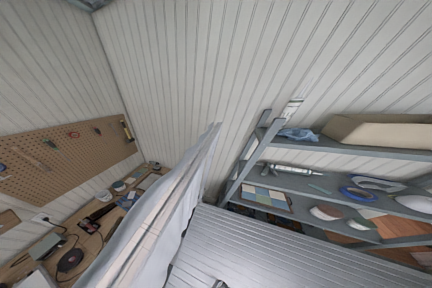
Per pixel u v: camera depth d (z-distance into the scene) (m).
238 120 0.809
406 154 0.374
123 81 0.970
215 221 0.826
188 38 0.623
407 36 0.395
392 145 0.409
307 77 0.547
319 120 0.635
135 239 0.089
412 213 0.501
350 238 1.291
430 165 0.581
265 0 0.456
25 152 0.651
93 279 0.083
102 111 0.978
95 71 0.845
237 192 1.062
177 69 0.746
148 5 0.598
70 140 0.823
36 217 0.798
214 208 0.919
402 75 0.447
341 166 0.745
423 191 0.595
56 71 0.675
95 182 1.127
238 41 0.558
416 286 0.509
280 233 0.730
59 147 0.780
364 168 0.702
